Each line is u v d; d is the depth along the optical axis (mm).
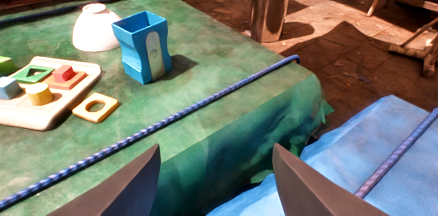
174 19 811
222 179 530
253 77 579
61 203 369
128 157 429
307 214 89
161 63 575
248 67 623
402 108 465
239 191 974
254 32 1167
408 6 2853
